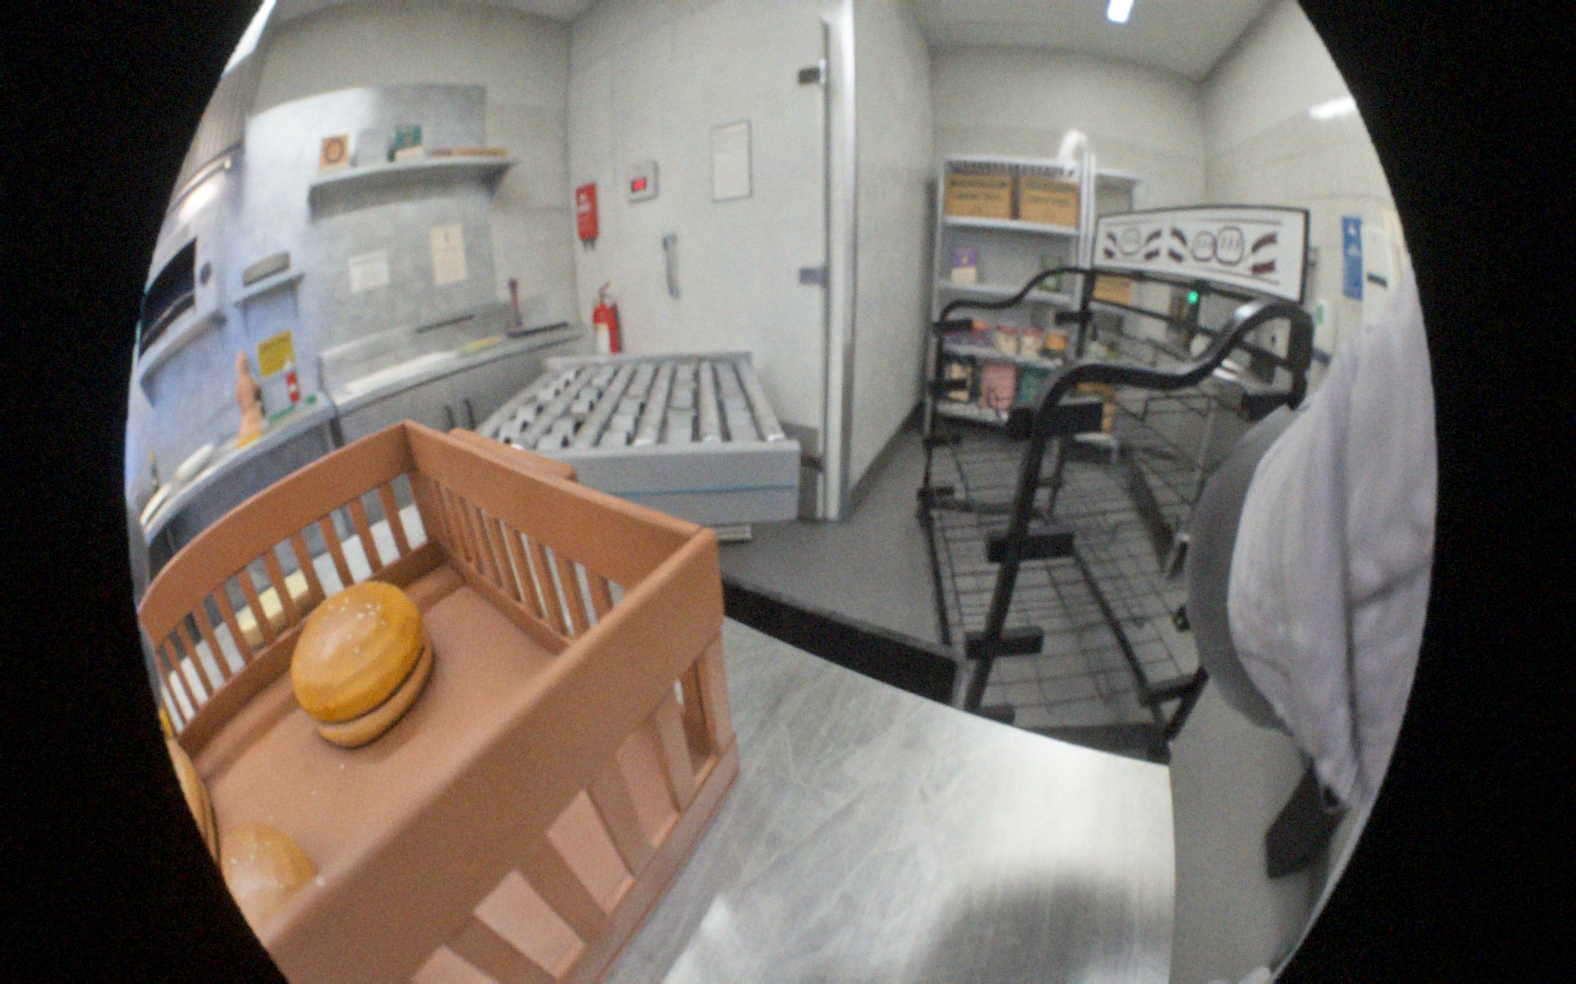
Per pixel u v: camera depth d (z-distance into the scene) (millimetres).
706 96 1719
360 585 196
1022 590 1687
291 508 186
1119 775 162
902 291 2545
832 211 1717
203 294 514
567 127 2272
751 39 1524
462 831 63
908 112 2198
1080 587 1665
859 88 1539
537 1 1677
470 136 1759
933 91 2751
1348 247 531
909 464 2810
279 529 177
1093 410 663
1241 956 281
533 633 243
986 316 3169
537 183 2229
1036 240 2784
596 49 1997
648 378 1519
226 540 133
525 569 220
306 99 836
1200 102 1698
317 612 166
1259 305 478
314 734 148
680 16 1704
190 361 615
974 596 1680
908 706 219
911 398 3229
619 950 113
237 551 142
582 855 142
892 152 2022
